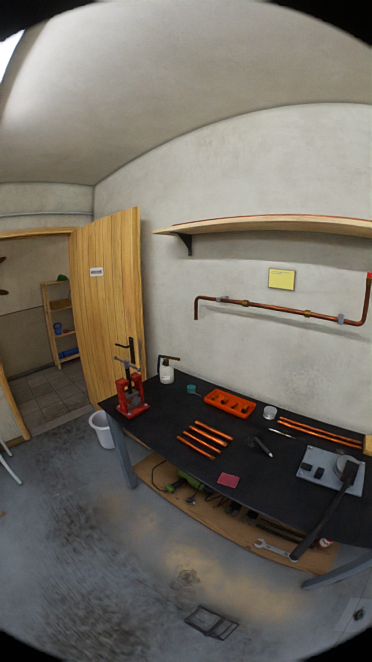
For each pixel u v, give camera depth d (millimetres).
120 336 1557
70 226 1688
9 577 345
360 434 737
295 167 672
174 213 1196
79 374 3161
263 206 847
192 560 808
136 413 1019
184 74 402
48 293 3093
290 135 607
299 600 373
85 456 1648
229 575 678
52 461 1510
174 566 764
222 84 459
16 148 678
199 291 1237
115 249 1348
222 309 1166
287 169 700
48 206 1452
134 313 1394
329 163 562
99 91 451
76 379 3006
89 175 1440
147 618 377
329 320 736
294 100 463
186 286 1291
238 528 894
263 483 618
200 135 893
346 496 463
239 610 415
